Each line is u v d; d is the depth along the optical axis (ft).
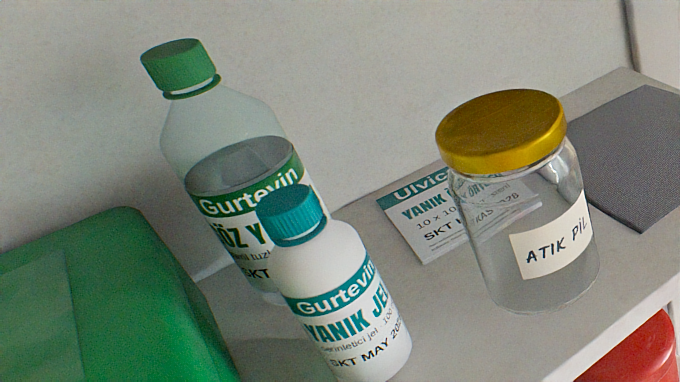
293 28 1.357
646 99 1.861
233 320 1.290
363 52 1.478
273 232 0.932
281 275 0.951
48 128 1.138
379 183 1.628
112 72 1.172
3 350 0.901
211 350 1.029
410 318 1.243
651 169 1.569
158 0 1.181
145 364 0.852
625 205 1.460
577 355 1.132
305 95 1.424
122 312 0.942
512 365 1.124
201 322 1.098
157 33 1.198
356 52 1.467
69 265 1.050
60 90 1.131
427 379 1.118
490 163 1.000
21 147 1.122
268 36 1.329
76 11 1.107
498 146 1.014
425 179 1.618
